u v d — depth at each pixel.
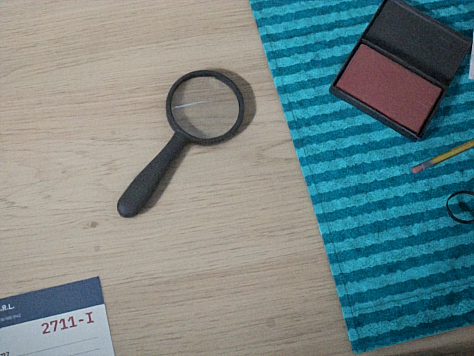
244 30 1.008
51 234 0.895
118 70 0.976
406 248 0.910
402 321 0.879
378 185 0.937
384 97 0.964
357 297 0.886
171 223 0.908
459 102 0.984
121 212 0.894
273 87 0.981
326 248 0.905
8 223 0.897
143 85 0.971
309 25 1.012
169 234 0.904
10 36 0.985
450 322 0.882
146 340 0.858
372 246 0.909
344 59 0.997
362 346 0.866
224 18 1.013
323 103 0.972
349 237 0.911
